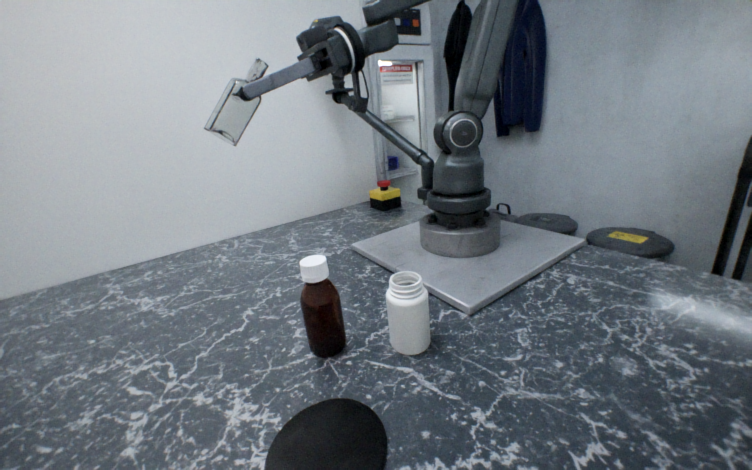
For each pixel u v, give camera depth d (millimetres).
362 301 462
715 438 234
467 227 539
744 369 287
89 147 623
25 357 420
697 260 1314
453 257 534
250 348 388
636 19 1277
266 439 272
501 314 399
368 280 521
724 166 1180
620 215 1506
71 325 485
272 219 862
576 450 237
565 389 287
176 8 652
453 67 1913
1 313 548
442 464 237
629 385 284
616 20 1330
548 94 1635
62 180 612
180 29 663
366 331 396
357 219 848
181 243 750
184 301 519
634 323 359
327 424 271
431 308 428
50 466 269
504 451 241
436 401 289
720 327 339
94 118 618
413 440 257
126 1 608
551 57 1577
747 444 228
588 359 317
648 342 330
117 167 654
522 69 1603
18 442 295
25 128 570
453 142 502
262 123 794
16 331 485
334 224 828
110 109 628
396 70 1281
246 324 438
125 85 633
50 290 619
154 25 638
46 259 623
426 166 645
